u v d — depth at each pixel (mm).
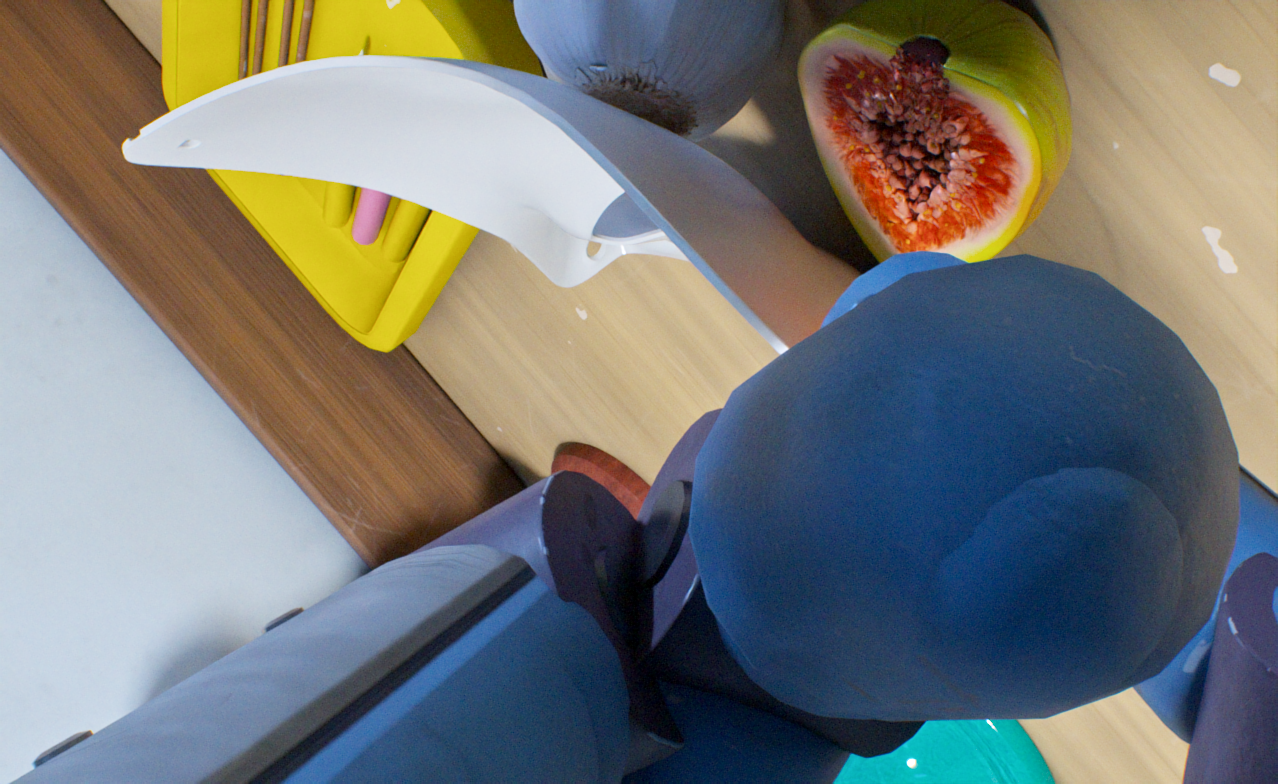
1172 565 51
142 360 521
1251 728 83
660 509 77
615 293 377
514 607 64
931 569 51
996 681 52
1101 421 51
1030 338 52
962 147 204
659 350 380
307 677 50
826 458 54
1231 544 54
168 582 503
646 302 367
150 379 520
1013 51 194
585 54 226
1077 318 53
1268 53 187
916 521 51
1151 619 51
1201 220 213
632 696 69
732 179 220
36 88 519
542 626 64
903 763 382
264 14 418
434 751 50
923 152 219
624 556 77
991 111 194
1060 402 51
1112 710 327
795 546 57
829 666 59
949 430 51
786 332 181
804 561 56
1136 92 207
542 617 65
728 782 73
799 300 198
